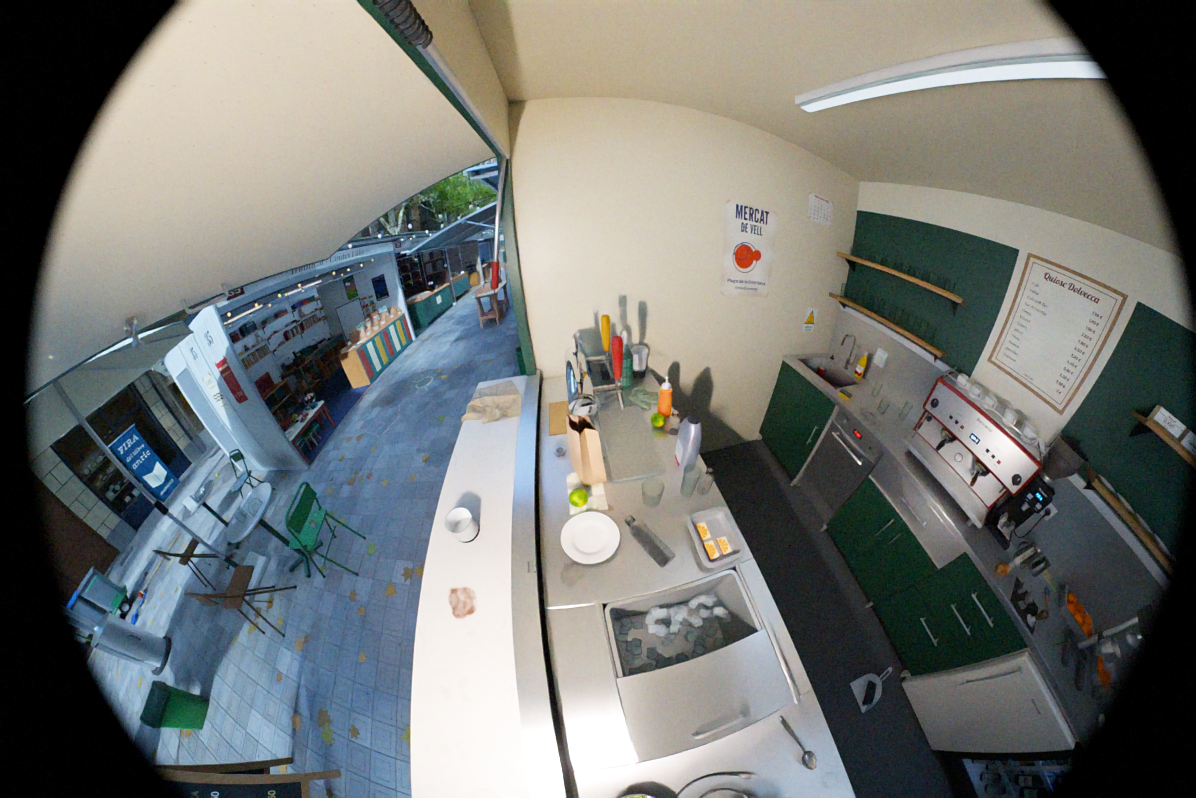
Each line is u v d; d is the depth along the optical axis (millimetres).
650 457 982
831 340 1778
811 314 1597
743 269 1336
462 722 230
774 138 838
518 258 1100
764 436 2142
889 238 935
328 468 1913
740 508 1722
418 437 2438
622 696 351
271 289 1205
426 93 212
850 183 974
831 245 1276
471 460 941
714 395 1857
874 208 948
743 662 383
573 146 836
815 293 1496
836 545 1279
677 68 446
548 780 146
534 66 411
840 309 1600
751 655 393
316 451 2107
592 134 811
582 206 1028
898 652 482
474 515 741
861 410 1178
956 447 581
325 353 4057
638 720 296
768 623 452
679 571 639
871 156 579
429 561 582
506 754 188
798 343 1735
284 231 281
